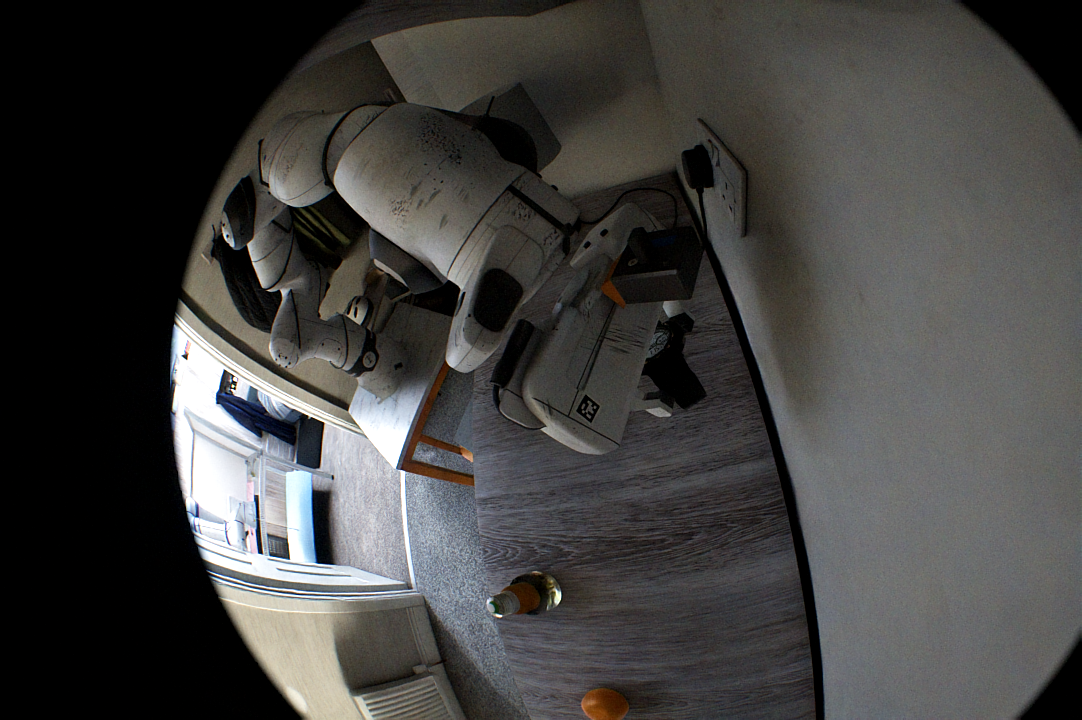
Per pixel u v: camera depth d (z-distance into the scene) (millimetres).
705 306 468
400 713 426
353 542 1286
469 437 1029
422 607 1063
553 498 403
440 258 146
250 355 430
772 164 179
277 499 1311
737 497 368
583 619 336
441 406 1495
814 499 285
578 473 410
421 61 202
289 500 1282
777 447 416
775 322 300
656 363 263
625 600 341
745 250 328
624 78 390
